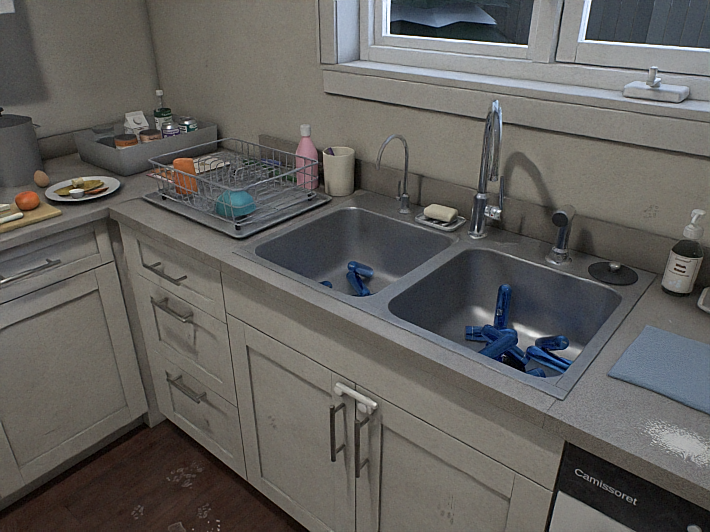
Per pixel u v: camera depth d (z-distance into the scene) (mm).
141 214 1638
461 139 1530
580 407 915
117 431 2092
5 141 1784
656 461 815
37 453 1799
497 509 1100
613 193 1319
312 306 1205
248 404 1602
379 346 1110
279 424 1543
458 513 1182
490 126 1341
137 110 2338
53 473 1937
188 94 2265
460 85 1468
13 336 1627
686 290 1199
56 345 1738
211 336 1616
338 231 1679
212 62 2095
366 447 1299
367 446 1295
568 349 1353
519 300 1410
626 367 997
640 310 1169
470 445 1073
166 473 1957
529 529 1051
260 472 1714
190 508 1831
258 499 1860
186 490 1893
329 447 1419
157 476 1946
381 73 1616
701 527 817
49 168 2017
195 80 2202
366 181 1790
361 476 1357
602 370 998
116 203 1715
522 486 1023
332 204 1696
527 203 1455
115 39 2182
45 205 1667
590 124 1284
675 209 1244
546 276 1339
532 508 1027
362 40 1750
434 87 1511
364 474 1345
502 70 1494
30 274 1611
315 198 1737
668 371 987
